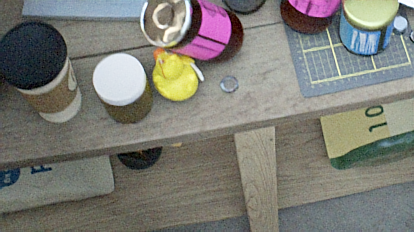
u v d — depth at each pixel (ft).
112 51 3.476
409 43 3.532
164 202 5.390
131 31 3.530
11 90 3.338
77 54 3.454
